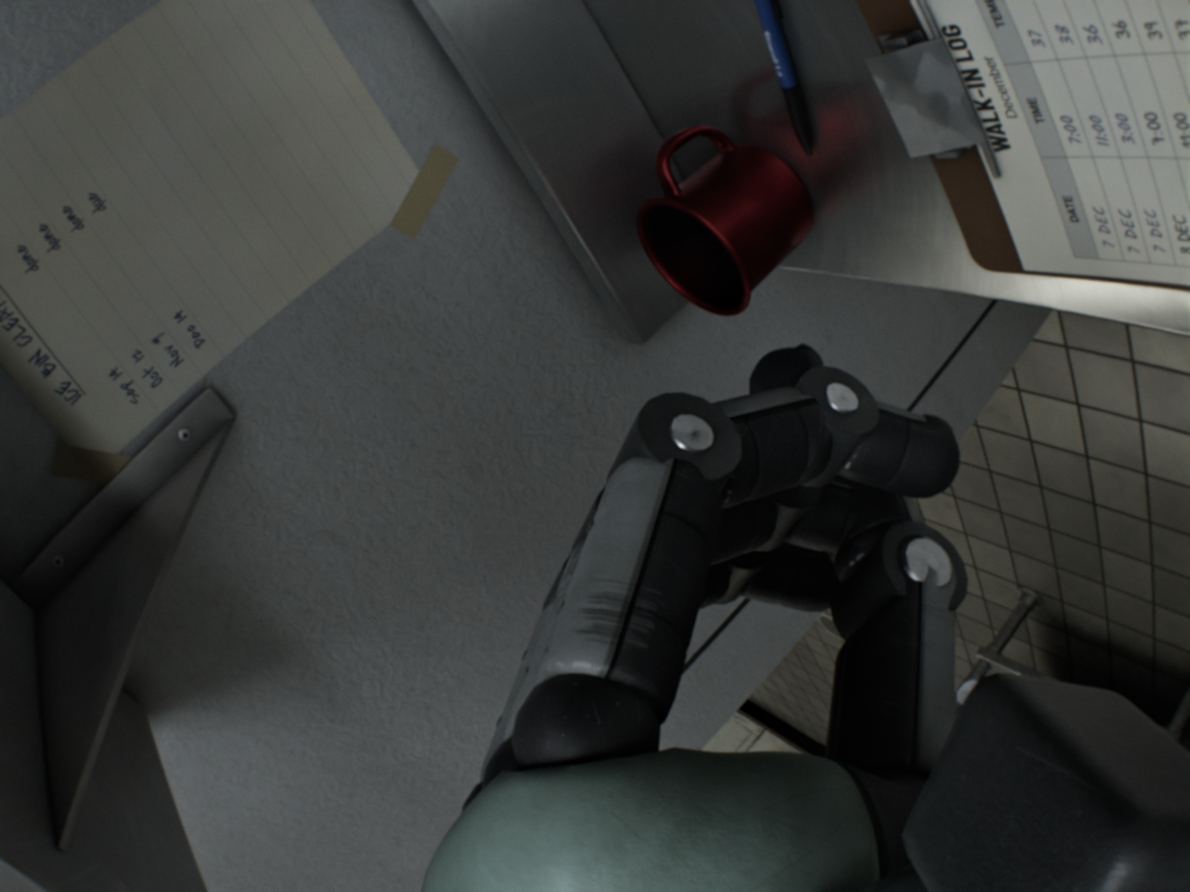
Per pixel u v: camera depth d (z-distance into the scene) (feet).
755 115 1.699
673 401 0.473
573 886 0.310
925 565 0.542
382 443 1.894
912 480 0.524
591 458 2.199
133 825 1.170
